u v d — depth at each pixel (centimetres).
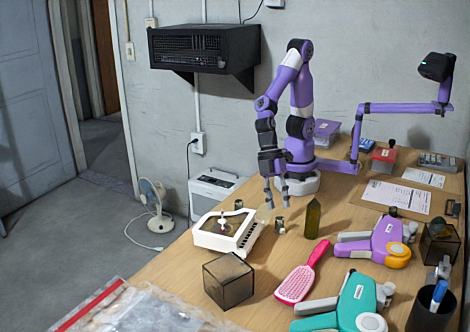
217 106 202.1
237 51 156.0
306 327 62.8
